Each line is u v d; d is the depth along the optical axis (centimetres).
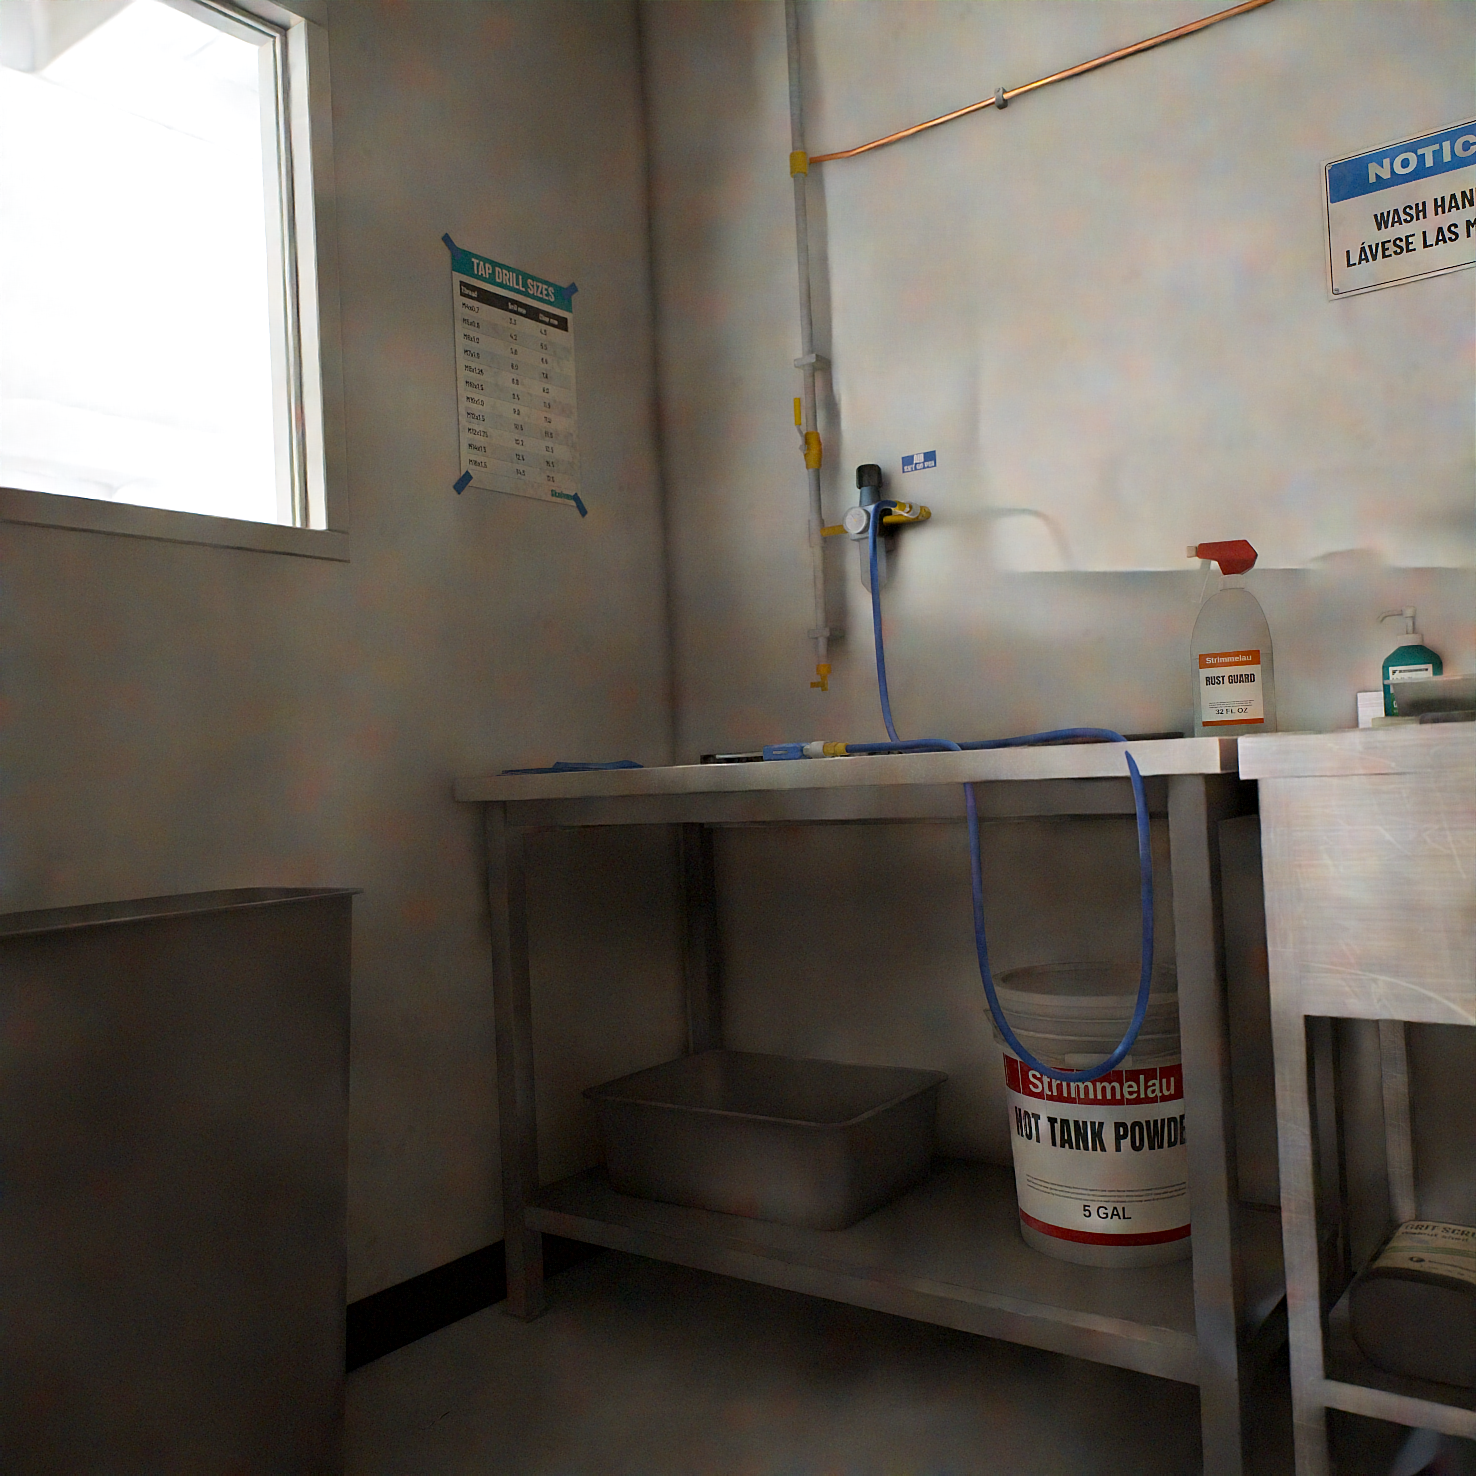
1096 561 219.3
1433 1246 150.5
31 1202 136.5
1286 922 144.8
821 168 250.2
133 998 145.5
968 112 230.5
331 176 210.7
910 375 239.5
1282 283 201.3
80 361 839.3
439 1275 217.1
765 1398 187.4
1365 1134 196.0
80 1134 140.6
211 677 190.1
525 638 240.7
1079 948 222.0
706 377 267.2
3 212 805.5
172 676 185.4
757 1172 204.3
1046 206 223.6
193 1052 151.1
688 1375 195.7
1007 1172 223.5
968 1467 166.4
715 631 266.7
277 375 213.6
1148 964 151.2
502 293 240.1
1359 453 195.2
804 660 254.0
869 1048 246.6
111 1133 143.3
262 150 215.2
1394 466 192.4
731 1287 228.4
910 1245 191.9
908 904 241.3
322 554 205.7
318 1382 164.0
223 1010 154.2
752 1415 182.6
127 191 870.3
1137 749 152.0
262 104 215.1
